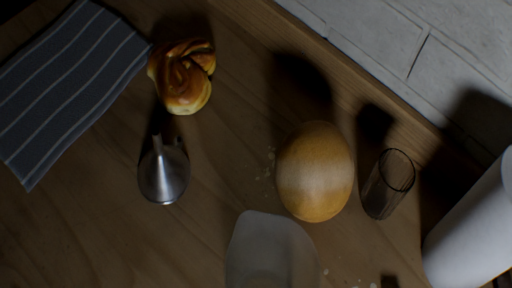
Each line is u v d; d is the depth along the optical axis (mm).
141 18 792
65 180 599
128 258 557
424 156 676
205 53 706
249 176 652
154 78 685
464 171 631
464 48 538
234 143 679
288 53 765
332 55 691
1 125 621
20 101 651
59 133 631
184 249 577
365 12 618
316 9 682
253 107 721
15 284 511
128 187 611
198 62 698
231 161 661
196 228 596
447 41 553
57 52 715
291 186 559
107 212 585
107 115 668
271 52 794
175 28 790
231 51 780
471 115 588
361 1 611
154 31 779
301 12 710
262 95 738
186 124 683
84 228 567
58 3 783
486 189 465
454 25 528
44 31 734
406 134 676
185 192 622
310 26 715
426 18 552
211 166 651
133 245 568
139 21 787
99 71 707
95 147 635
